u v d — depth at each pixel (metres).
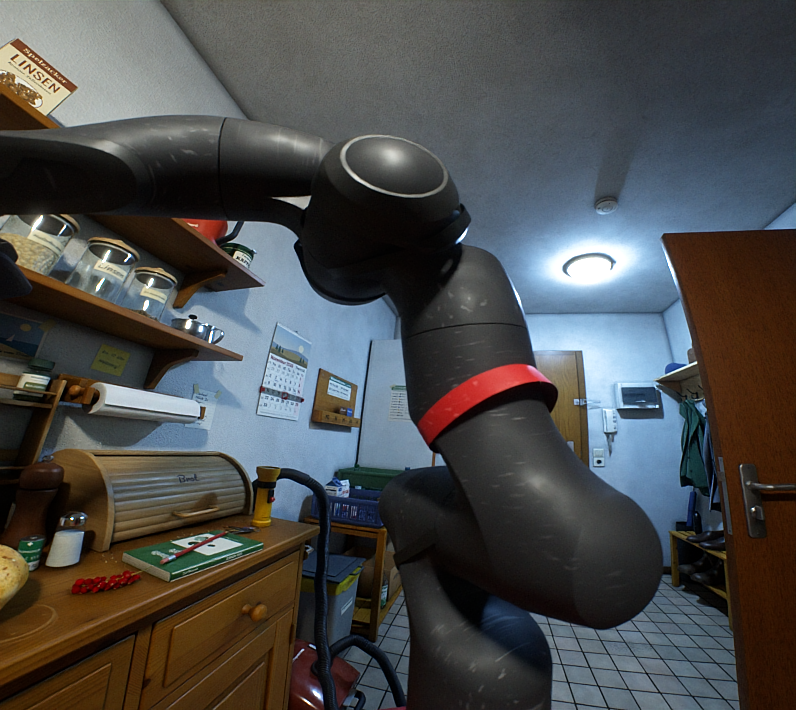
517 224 1.650
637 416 2.315
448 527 0.213
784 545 0.602
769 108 0.854
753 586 0.589
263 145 0.230
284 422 1.380
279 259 1.343
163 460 0.606
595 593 0.135
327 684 0.690
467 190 1.429
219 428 1.013
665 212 1.413
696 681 0.895
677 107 0.905
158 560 0.378
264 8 0.710
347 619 1.113
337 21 0.744
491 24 0.735
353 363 2.134
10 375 0.485
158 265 0.794
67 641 0.221
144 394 0.650
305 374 1.556
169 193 0.223
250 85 0.933
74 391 0.524
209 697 0.371
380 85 0.936
